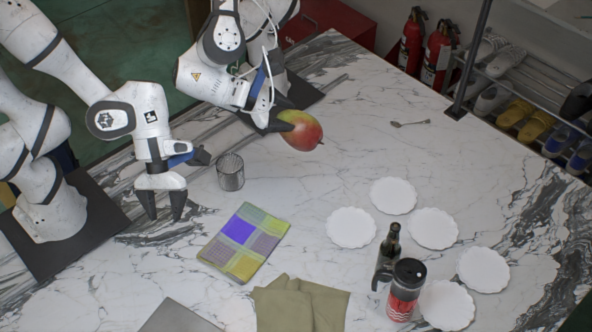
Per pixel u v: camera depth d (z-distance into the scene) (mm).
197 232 1670
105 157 1867
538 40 2650
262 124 1429
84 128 3196
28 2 1227
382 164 1839
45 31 1221
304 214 1711
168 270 1588
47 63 1256
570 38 2524
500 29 2778
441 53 2854
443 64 2911
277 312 1483
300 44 2253
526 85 2548
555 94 2731
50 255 1590
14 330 1474
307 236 1660
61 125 1424
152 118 1274
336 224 1675
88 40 3720
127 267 1595
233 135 1926
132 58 3597
